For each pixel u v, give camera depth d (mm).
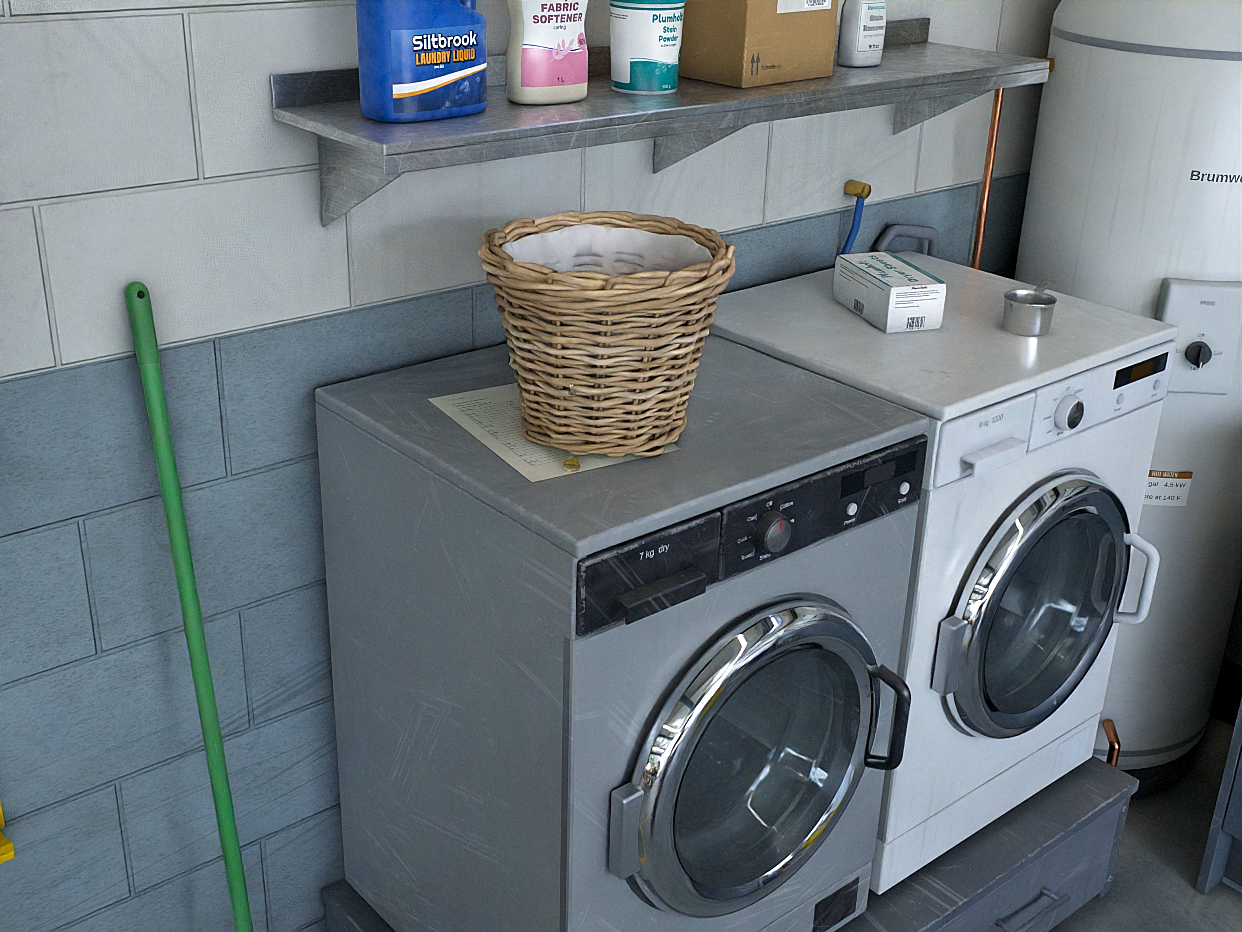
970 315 2285
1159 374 2271
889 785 2168
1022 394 2034
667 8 1886
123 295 1718
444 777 1893
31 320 1656
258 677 2037
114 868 1985
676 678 1721
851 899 2172
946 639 2079
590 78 2045
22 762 1838
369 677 1996
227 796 1921
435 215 1973
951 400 1935
